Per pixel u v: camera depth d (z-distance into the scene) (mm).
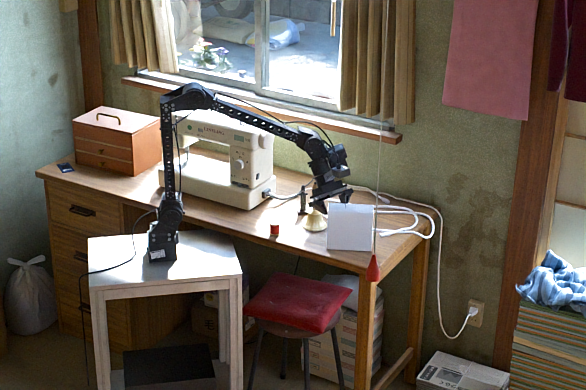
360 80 3208
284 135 2896
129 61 3705
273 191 3325
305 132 2901
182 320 3880
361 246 2967
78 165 3557
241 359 3064
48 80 3777
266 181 3273
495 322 3349
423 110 3195
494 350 3379
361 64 3181
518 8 2826
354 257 2939
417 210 3248
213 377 3139
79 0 3799
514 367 3077
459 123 3144
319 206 2935
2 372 3566
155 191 3357
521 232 3157
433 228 3166
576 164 3030
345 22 3136
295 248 2996
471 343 3434
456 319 3430
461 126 3144
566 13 2736
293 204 3277
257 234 3069
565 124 2985
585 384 2973
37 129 3786
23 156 3752
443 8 3028
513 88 2923
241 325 3009
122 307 3558
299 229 3106
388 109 3217
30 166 3799
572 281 2982
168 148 2893
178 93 2846
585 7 2693
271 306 3146
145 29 3600
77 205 3483
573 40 2747
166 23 3573
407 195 3348
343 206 2976
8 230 3773
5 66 3563
